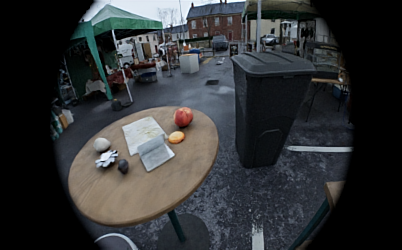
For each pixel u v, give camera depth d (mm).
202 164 452
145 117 787
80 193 379
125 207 344
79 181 421
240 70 1238
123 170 426
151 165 461
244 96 1234
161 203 351
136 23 4089
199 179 405
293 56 1105
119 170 422
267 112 1198
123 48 9179
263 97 1109
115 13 4051
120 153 537
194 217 1268
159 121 729
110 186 404
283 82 1042
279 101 1141
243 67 1122
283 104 1161
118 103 3663
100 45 5633
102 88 4281
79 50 4628
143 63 5963
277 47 4254
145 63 5939
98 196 373
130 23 3831
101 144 533
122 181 419
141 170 454
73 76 4589
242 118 1456
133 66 5985
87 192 384
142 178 425
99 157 525
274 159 1630
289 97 1124
